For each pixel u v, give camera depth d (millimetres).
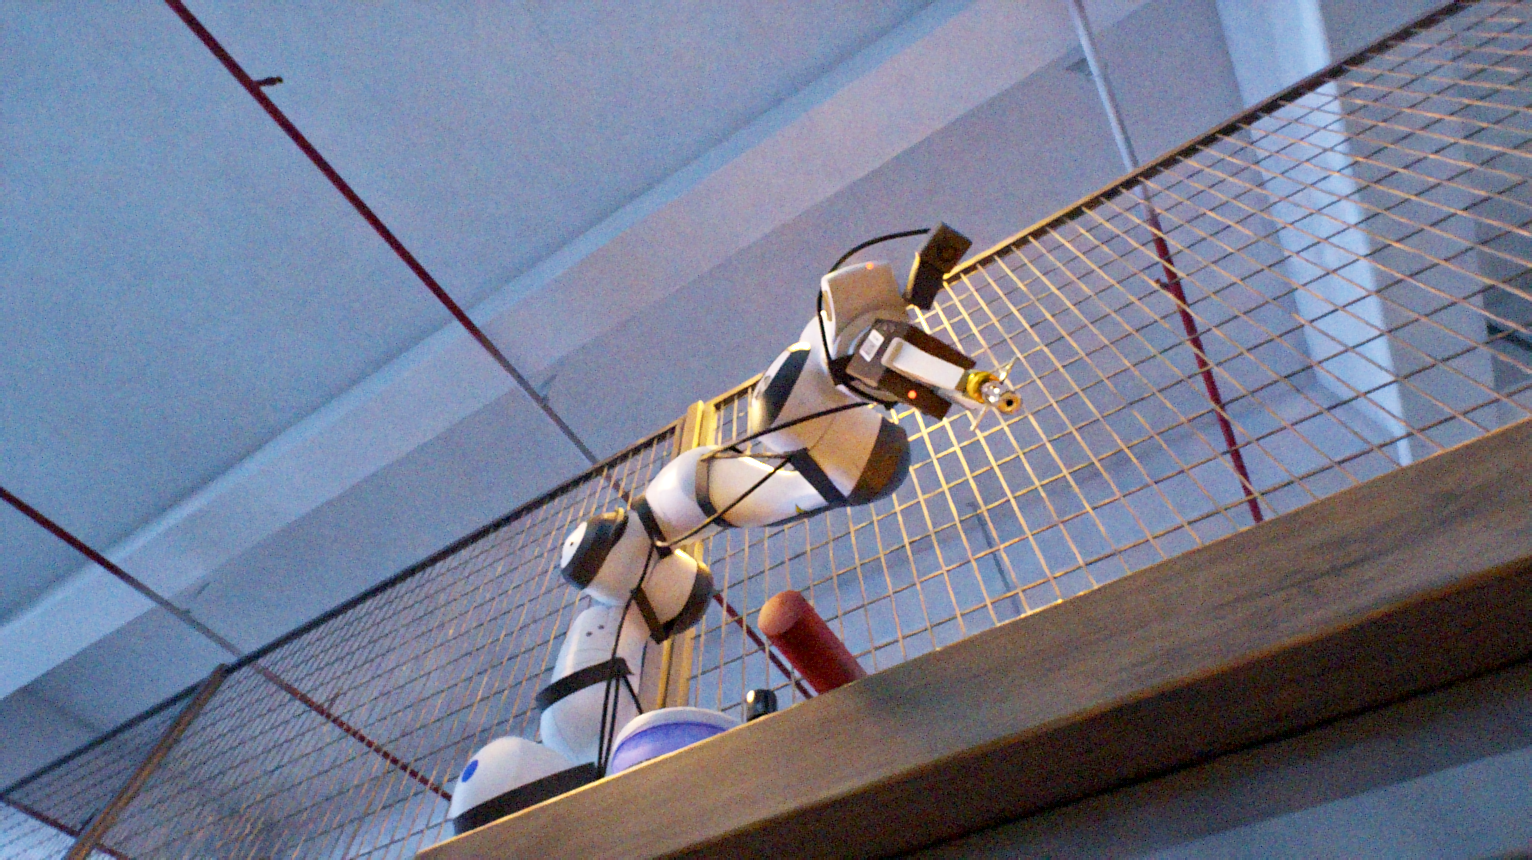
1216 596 250
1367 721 237
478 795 685
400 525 5100
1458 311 3446
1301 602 233
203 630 4497
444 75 3599
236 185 3882
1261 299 4193
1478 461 236
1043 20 2827
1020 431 4670
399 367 3948
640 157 3798
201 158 3811
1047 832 264
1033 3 2797
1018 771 260
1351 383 4087
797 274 4127
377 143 3767
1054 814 267
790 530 5107
